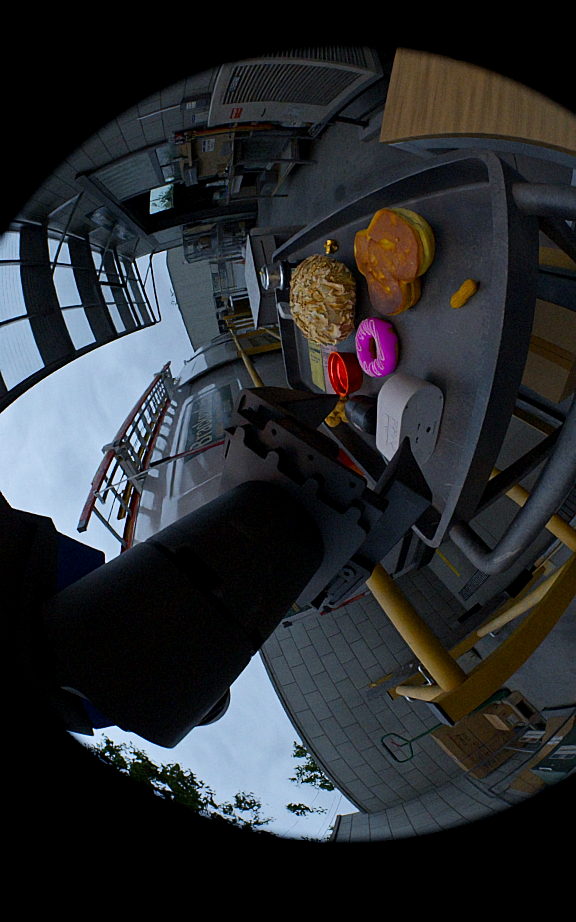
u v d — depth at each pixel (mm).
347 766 968
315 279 354
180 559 58
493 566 234
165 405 2910
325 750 1175
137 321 3778
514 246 121
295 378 919
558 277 478
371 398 454
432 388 290
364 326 371
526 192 81
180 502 1035
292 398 135
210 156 1115
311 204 1825
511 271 132
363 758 1070
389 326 346
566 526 399
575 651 653
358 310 430
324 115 513
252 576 65
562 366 459
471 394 273
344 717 1581
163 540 59
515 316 159
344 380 543
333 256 434
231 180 1373
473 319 231
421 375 343
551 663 805
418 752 1062
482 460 250
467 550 284
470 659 1522
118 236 2122
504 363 181
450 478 352
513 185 86
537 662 924
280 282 565
